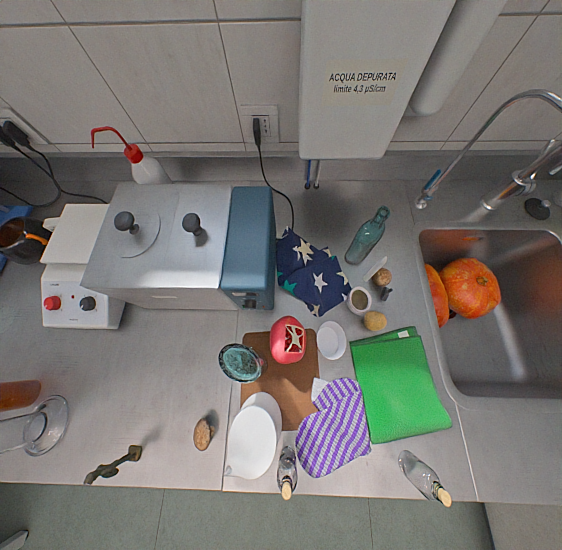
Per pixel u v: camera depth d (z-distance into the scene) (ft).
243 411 0.992
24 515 3.446
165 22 1.087
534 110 1.432
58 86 1.360
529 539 2.530
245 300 1.215
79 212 1.491
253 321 1.523
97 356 1.464
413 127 1.554
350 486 1.190
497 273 2.189
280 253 1.632
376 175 1.889
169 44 1.164
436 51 0.929
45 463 1.260
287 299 1.574
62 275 1.404
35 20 1.090
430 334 1.465
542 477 1.185
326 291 1.566
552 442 1.239
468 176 1.878
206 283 1.050
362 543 3.241
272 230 1.326
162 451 1.267
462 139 1.631
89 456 1.267
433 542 3.227
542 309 1.803
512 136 1.601
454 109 1.437
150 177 1.965
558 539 2.258
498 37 1.112
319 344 1.436
